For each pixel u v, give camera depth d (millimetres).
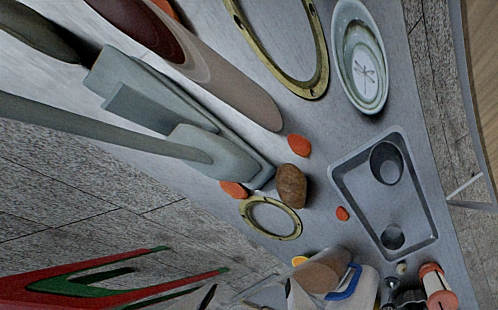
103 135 206
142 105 252
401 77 277
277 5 252
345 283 364
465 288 544
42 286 912
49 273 930
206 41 265
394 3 254
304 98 281
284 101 284
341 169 317
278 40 261
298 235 391
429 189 363
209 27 261
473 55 281
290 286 189
